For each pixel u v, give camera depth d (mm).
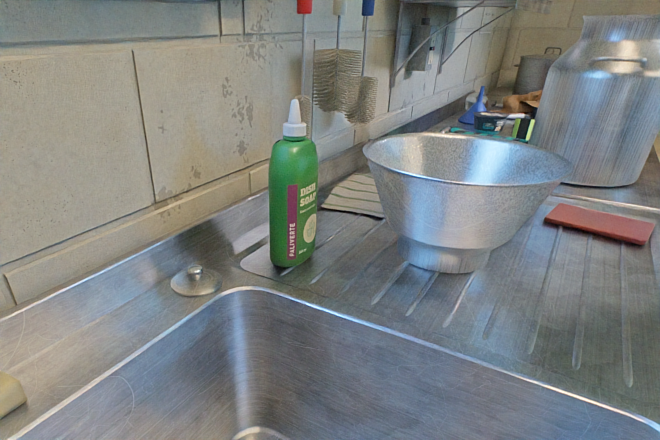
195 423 593
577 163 915
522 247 689
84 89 443
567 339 492
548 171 596
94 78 448
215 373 603
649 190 910
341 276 619
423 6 1137
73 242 488
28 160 417
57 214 459
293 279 612
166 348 507
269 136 734
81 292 492
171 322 516
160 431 535
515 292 579
